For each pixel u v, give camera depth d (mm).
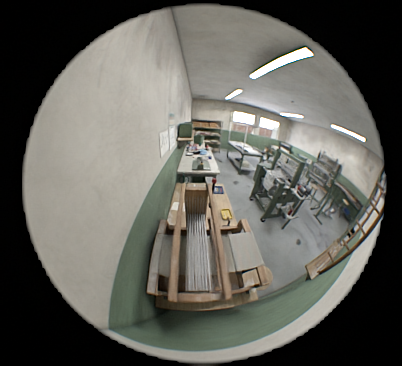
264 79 1421
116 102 244
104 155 259
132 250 399
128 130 380
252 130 5786
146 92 437
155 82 497
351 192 1574
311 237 1522
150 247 626
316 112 1754
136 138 466
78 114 108
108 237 259
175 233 374
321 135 3027
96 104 158
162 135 887
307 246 1366
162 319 297
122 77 205
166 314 434
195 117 5226
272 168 2207
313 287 234
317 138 3342
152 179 749
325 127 2506
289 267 1119
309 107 1742
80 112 112
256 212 2306
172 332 144
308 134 3912
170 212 1254
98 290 107
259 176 2306
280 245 1536
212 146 6205
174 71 816
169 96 895
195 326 241
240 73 1455
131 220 441
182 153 2565
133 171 475
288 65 604
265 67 884
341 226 1450
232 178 3584
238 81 1928
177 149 1804
